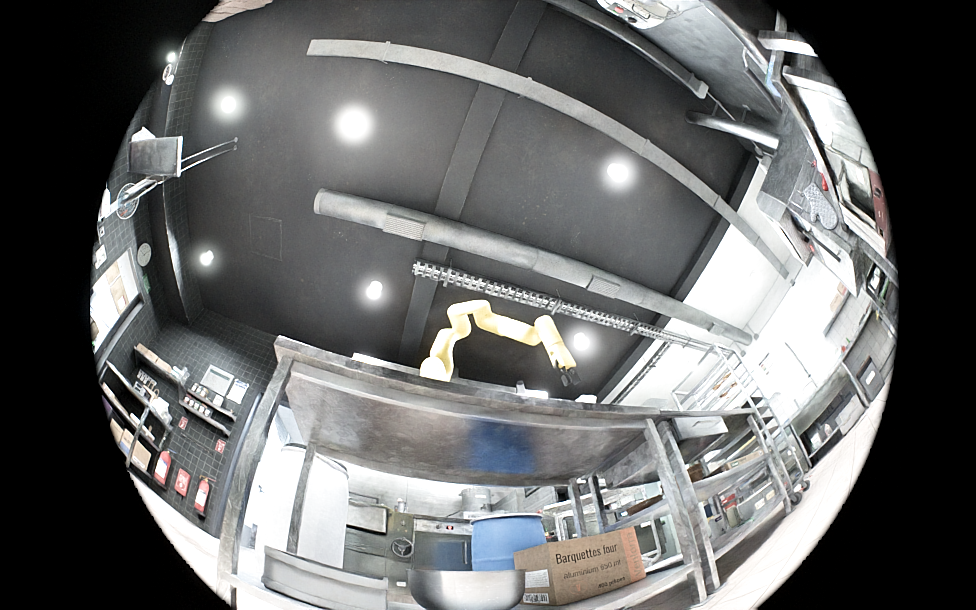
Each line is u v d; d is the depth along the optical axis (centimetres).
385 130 211.7
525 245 258.1
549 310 335.4
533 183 250.9
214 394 221.0
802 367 252.2
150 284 183.7
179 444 144.7
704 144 222.6
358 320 326.2
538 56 181.8
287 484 99.0
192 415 181.9
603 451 116.7
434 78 189.4
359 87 184.3
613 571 64.0
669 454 95.5
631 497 323.6
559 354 112.6
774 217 106.6
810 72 17.5
